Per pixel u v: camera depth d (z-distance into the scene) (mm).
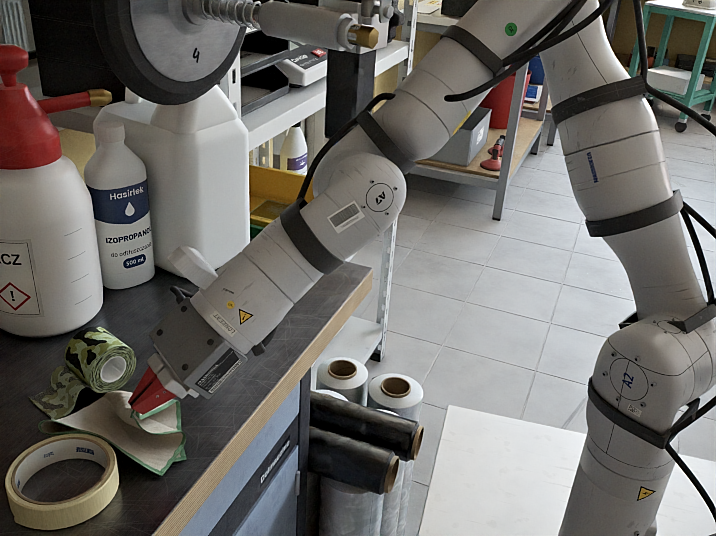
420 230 3110
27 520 601
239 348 635
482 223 3213
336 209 626
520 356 2327
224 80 1024
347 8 703
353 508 1116
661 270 708
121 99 1167
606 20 5745
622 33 5742
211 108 913
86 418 710
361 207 627
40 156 765
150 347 839
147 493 646
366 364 2238
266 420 787
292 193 1912
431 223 3183
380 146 660
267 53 1305
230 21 744
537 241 3086
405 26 1800
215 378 631
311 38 690
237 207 994
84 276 835
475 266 2851
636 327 696
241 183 985
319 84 1401
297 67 1332
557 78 715
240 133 953
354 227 635
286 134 1892
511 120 3026
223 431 722
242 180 985
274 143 3236
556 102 714
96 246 858
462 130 3196
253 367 818
